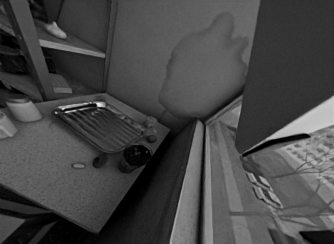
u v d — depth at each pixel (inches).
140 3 14.66
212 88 18.41
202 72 17.40
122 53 19.70
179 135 23.57
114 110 21.22
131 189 23.34
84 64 23.97
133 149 11.79
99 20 17.57
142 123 22.95
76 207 9.33
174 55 17.19
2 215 9.48
